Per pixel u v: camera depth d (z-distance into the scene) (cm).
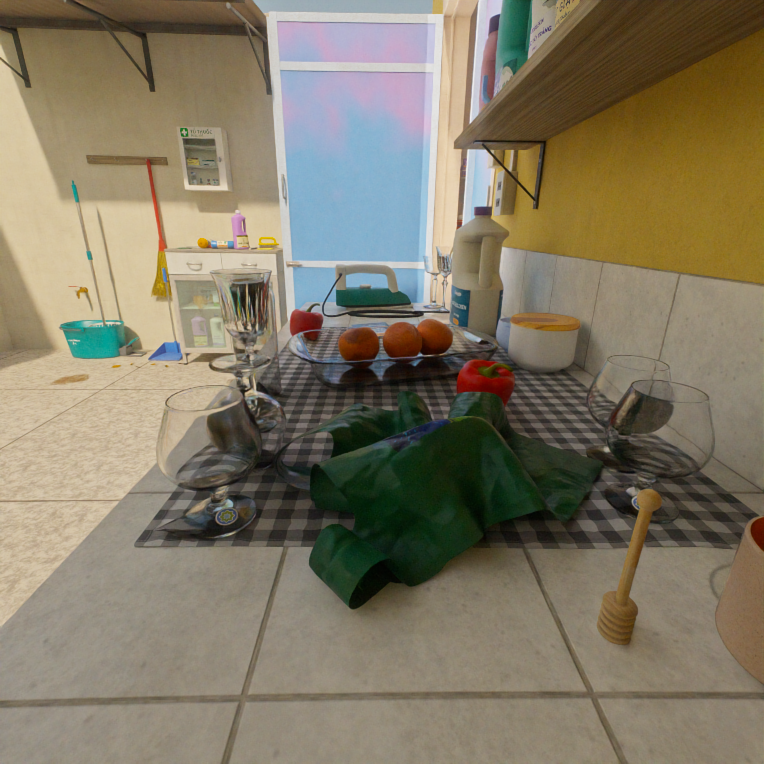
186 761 21.6
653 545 36.5
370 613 29.8
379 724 23.3
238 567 33.7
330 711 23.8
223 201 343.0
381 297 139.6
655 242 62.9
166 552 35.2
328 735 22.7
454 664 26.4
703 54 52.4
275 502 41.5
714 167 52.2
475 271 105.5
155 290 360.4
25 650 27.2
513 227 127.1
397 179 287.2
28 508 168.7
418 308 142.6
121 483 185.1
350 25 258.9
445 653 27.1
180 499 41.8
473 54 312.7
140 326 376.1
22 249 352.9
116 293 366.1
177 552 35.2
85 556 34.7
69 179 336.0
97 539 36.6
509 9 84.9
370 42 261.7
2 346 369.9
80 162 332.1
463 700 24.5
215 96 318.7
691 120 56.1
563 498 41.1
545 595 31.5
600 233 78.1
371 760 21.7
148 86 316.0
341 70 266.2
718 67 51.9
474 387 57.6
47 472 192.9
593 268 78.3
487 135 97.4
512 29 85.5
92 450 211.8
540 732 23.0
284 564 34.0
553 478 44.3
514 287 122.4
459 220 333.6
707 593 31.9
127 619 29.3
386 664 26.4
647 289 62.8
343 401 65.6
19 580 135.0
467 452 37.3
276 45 261.9
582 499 42.5
